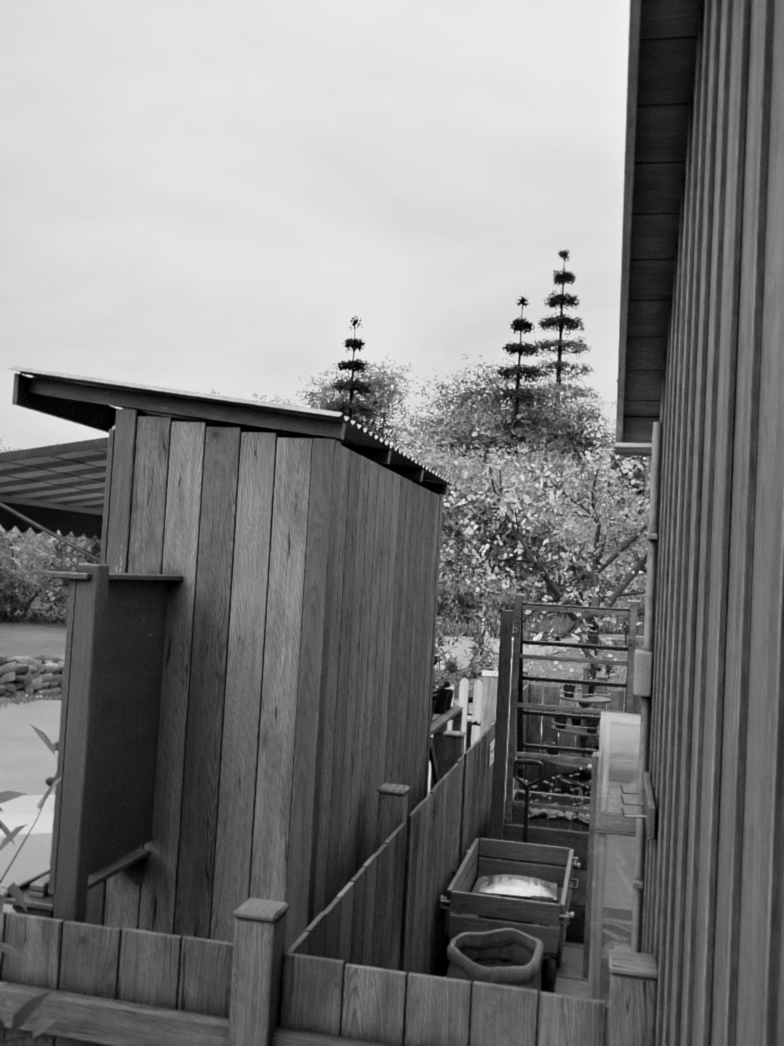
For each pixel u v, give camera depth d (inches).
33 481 150.46
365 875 113.70
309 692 115.35
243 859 116.27
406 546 159.14
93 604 98.73
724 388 43.43
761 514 32.76
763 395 33.52
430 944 159.27
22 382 124.80
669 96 84.05
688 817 56.95
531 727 324.16
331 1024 85.70
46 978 91.83
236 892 116.23
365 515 132.60
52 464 138.79
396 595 153.45
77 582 99.25
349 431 128.11
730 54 51.15
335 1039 84.73
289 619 116.72
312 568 116.13
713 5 60.31
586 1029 81.06
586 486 533.01
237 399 117.19
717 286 50.61
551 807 202.35
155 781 119.25
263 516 118.17
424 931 153.25
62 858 97.89
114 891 119.60
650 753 104.12
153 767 118.07
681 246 90.22
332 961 86.02
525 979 138.18
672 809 65.49
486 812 225.79
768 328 33.03
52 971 91.74
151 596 115.65
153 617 116.38
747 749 33.63
